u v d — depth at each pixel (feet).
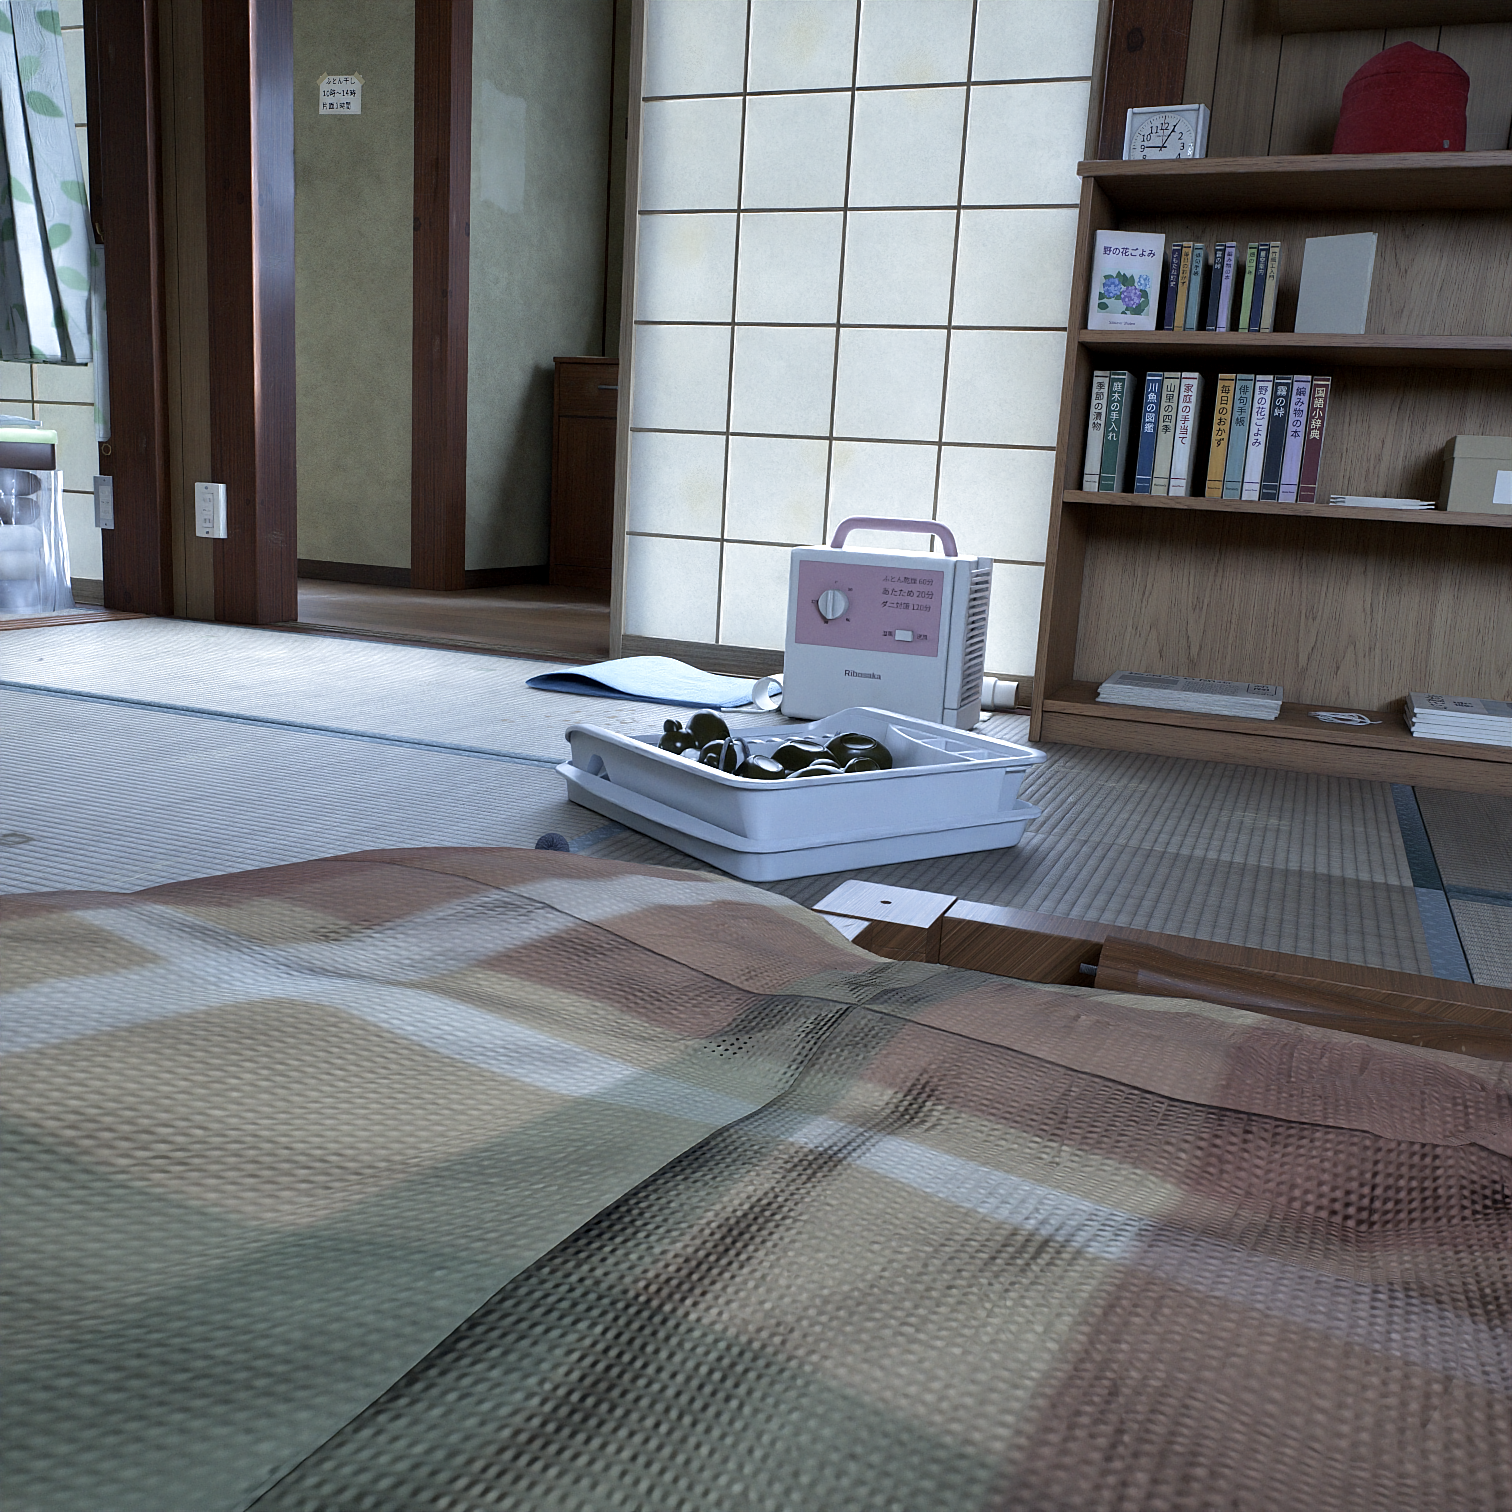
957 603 7.172
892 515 8.691
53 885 4.108
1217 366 7.656
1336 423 7.485
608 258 16.112
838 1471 0.318
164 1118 0.422
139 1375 0.326
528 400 14.961
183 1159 0.410
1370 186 6.718
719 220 8.792
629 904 0.669
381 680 8.205
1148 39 7.557
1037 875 4.825
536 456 15.252
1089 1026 0.637
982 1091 0.553
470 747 6.426
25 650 8.568
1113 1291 0.408
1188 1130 0.539
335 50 13.423
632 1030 0.550
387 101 13.307
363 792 5.457
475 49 13.322
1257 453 7.151
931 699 7.306
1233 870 5.040
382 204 13.507
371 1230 0.393
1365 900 4.749
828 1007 0.605
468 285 13.679
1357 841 5.593
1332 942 4.266
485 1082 0.479
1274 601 7.744
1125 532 7.977
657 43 8.753
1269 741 7.012
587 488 15.128
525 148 14.314
